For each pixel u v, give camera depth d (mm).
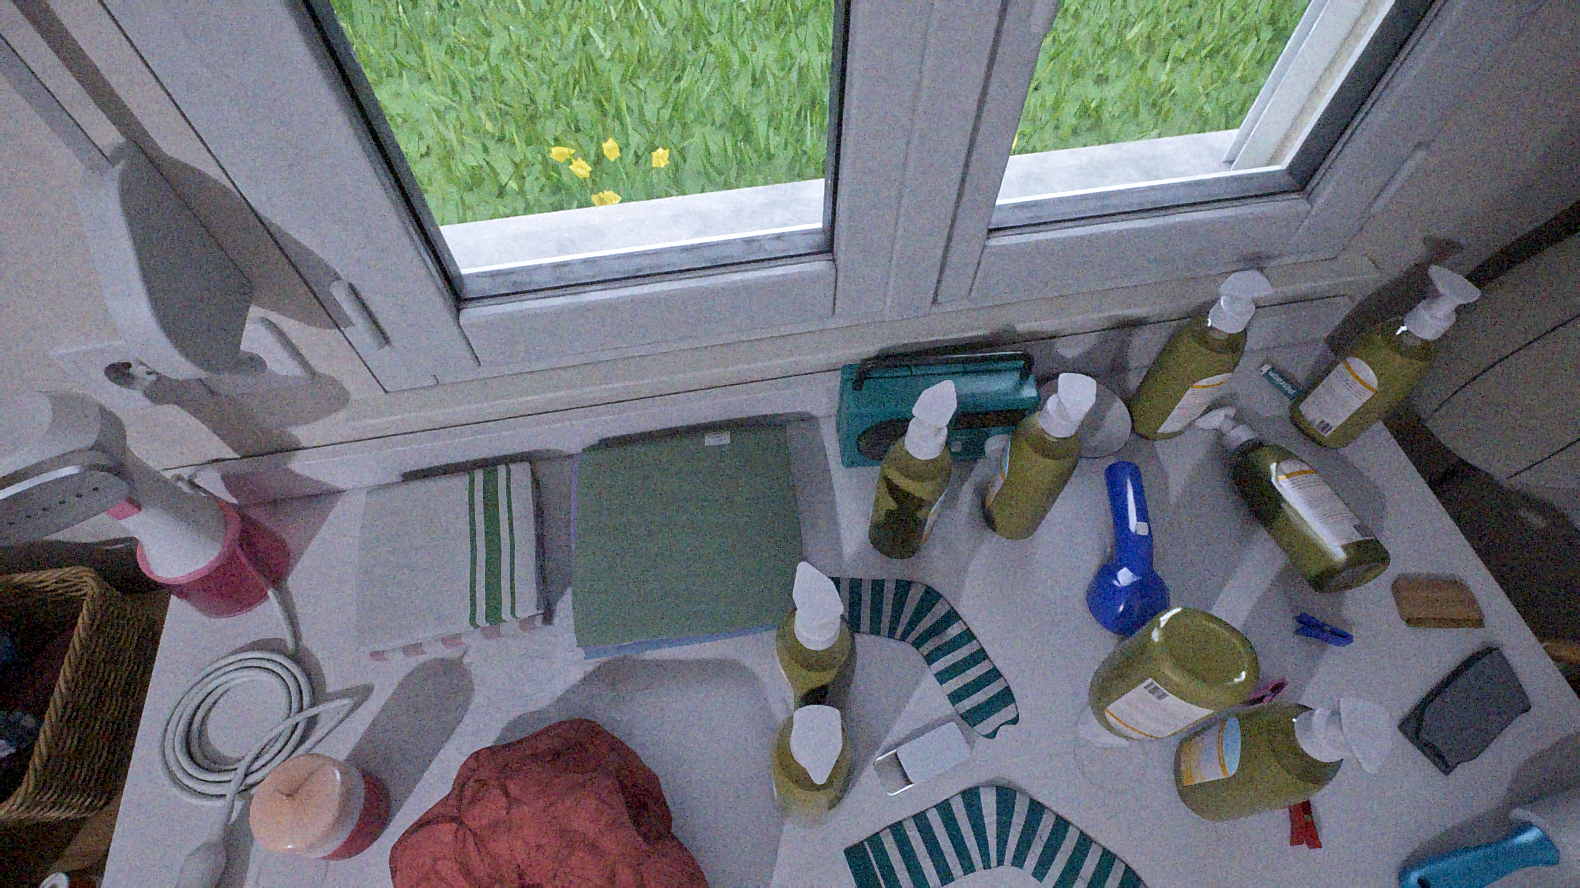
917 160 576
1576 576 1047
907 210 616
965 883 619
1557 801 611
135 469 612
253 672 694
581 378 740
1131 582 693
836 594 522
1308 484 737
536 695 699
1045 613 740
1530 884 617
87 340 608
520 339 676
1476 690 690
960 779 661
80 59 440
